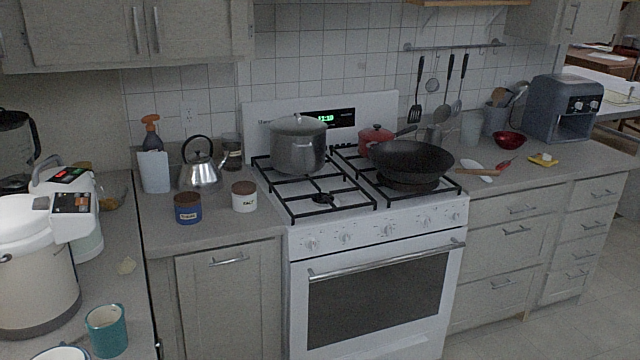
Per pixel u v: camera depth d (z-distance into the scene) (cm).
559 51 260.7
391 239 181.5
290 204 181.7
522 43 250.0
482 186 195.8
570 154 229.9
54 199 113.8
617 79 458.6
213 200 178.3
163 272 159.2
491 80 252.5
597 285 287.8
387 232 176.8
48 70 147.3
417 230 185.0
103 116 188.0
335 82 218.9
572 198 221.9
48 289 111.9
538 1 220.2
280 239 171.5
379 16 213.5
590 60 518.2
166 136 200.0
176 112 197.4
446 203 186.1
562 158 225.1
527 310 253.8
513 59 252.2
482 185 196.6
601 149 237.1
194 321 169.9
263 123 207.4
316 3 200.4
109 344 107.7
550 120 233.5
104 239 153.0
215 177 182.7
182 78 192.6
